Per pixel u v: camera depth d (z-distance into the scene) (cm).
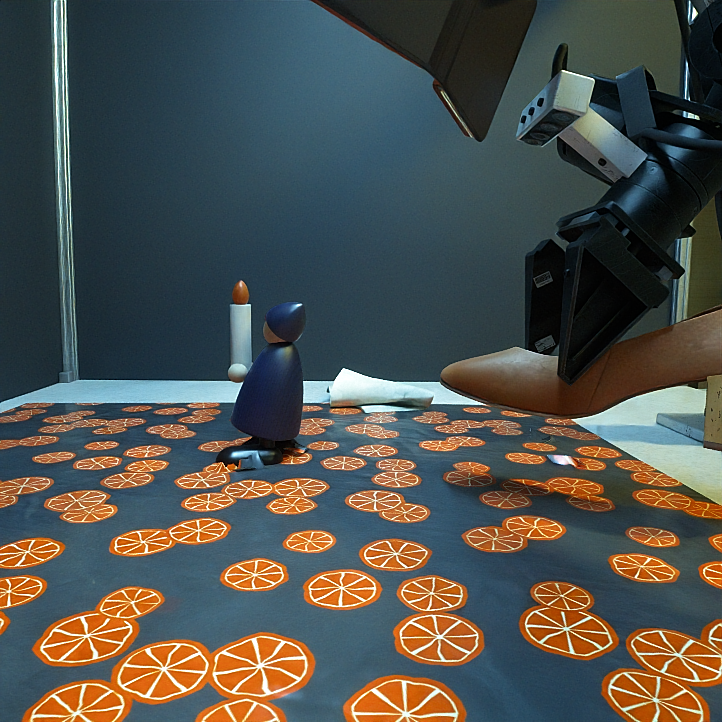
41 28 91.5
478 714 22.3
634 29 98.7
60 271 99.5
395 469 53.6
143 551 36.2
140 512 42.5
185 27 96.9
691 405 85.2
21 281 87.8
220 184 100.3
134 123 98.7
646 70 46.0
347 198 101.1
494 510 43.7
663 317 105.1
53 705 22.4
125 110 98.4
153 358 103.7
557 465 54.9
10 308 84.9
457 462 55.9
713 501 45.5
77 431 66.1
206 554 36.0
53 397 86.8
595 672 24.8
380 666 25.3
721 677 24.3
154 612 29.3
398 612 29.7
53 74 95.4
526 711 22.5
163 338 103.3
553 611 29.8
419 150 100.4
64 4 95.2
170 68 97.7
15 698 22.7
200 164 99.8
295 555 36.0
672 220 41.0
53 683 23.7
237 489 47.8
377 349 104.5
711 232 262.9
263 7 96.9
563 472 53.0
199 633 27.6
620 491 47.9
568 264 39.9
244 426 54.4
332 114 99.3
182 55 97.5
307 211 101.2
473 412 78.9
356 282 103.0
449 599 31.0
